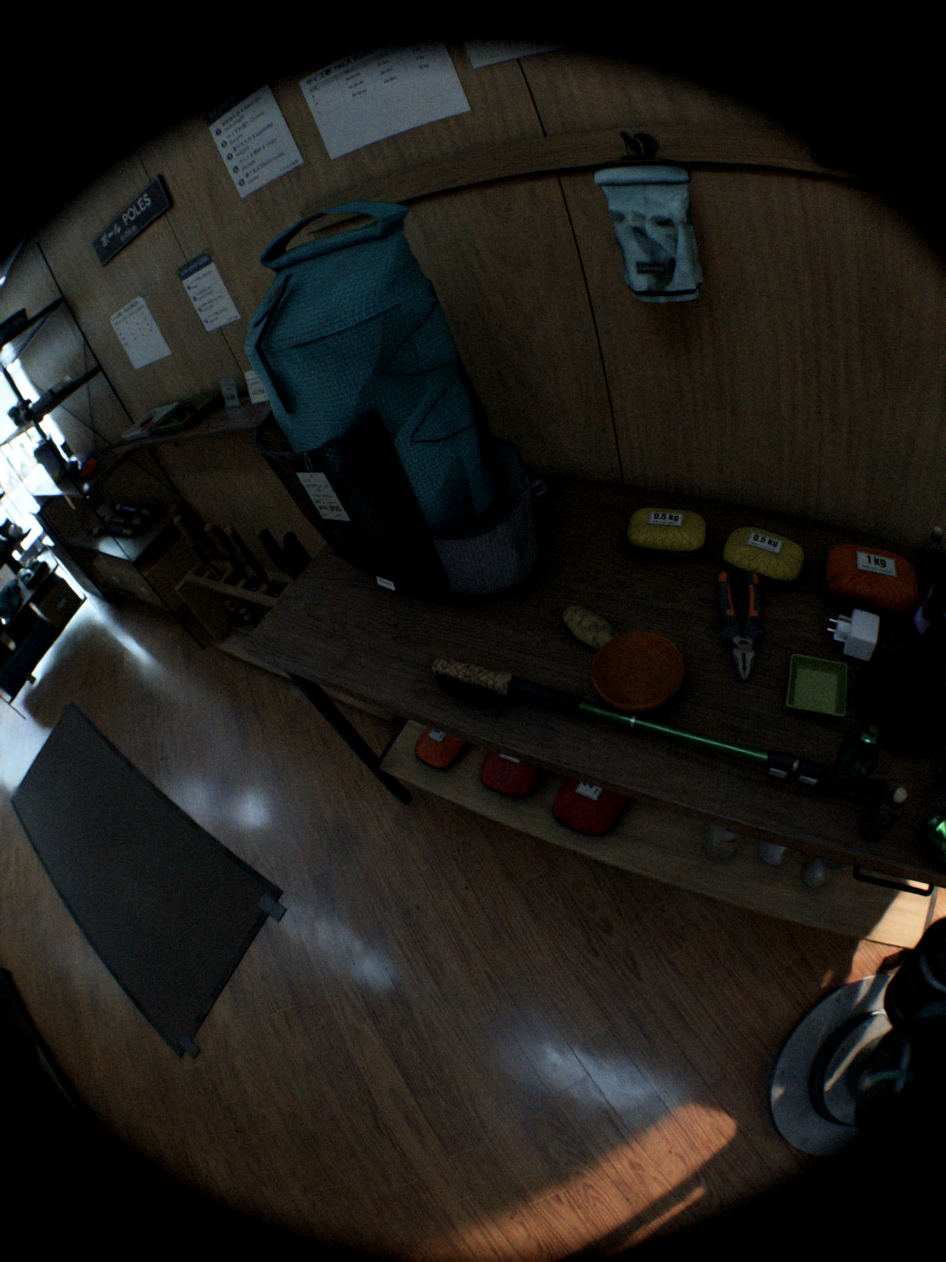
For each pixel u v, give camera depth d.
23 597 2.467
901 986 0.244
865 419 0.649
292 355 0.616
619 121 0.460
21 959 1.469
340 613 1.012
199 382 1.381
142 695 2.242
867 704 0.621
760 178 0.442
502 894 1.341
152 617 2.622
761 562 0.775
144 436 1.438
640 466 0.979
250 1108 1.047
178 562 2.139
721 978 1.049
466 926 1.308
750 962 1.049
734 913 1.139
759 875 0.991
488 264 0.770
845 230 0.434
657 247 0.535
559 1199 0.773
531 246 0.709
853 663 0.668
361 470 0.703
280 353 0.624
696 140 0.427
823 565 0.757
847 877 0.914
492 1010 1.150
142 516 2.168
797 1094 0.760
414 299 0.609
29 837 1.888
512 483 0.868
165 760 1.947
